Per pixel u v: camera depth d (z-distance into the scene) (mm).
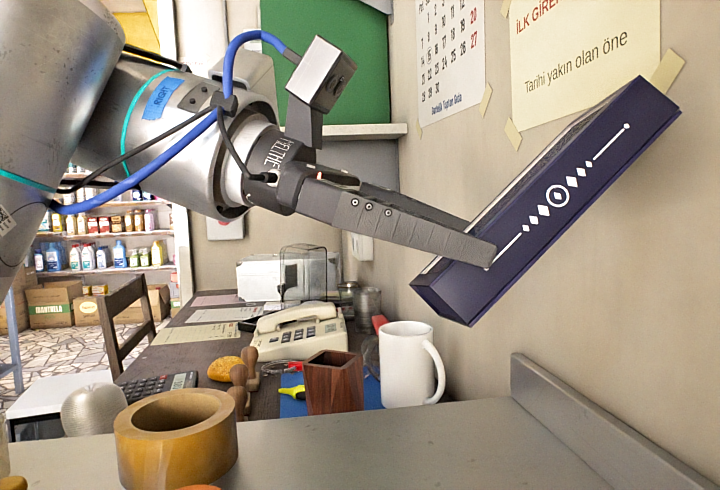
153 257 4670
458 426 474
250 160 324
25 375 3079
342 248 2261
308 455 433
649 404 342
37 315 4228
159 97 322
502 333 580
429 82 806
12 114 256
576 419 409
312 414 658
